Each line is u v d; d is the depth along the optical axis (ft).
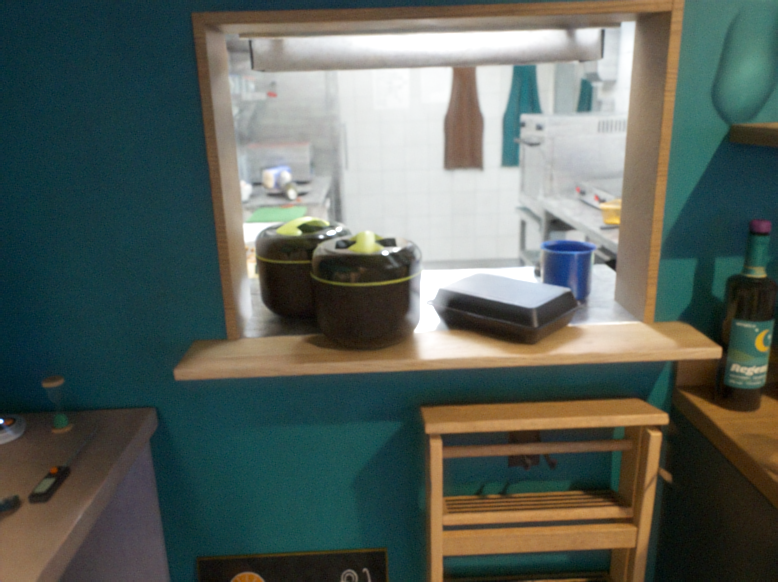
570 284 4.096
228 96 3.666
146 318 3.647
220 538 4.078
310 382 3.793
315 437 3.898
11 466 3.201
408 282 3.352
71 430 3.533
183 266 3.568
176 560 4.113
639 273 3.748
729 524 3.305
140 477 3.837
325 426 3.879
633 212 3.802
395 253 3.309
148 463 3.812
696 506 3.642
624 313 3.906
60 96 3.294
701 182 3.530
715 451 3.410
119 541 3.957
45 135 3.346
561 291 3.650
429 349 3.443
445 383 3.824
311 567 4.121
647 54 3.540
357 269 3.236
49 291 3.584
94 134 3.353
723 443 3.328
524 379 3.834
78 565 3.996
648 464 3.496
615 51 12.833
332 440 3.907
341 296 3.306
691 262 3.659
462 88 17.383
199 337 3.690
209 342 3.642
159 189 3.444
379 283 3.260
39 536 2.675
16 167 3.388
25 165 3.386
